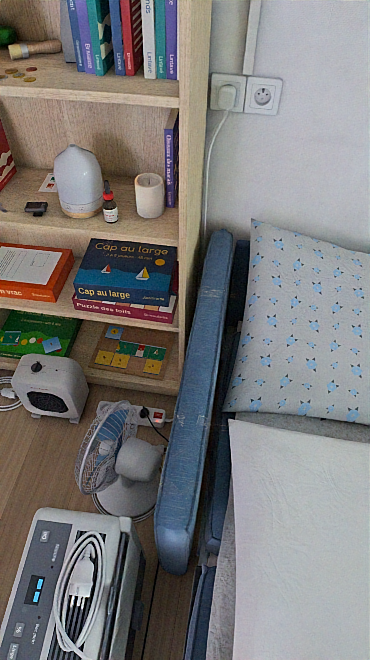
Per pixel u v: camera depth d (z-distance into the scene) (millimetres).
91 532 758
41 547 743
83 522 775
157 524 686
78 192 937
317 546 670
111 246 1245
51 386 1254
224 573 761
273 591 624
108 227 974
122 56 725
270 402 935
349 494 737
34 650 644
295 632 593
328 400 919
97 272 1172
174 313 1224
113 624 737
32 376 1264
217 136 1020
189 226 946
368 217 1126
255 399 948
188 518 689
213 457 962
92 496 1273
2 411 1455
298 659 572
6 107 1014
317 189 1087
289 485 726
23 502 1260
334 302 1010
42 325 1545
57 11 832
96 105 979
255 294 1047
